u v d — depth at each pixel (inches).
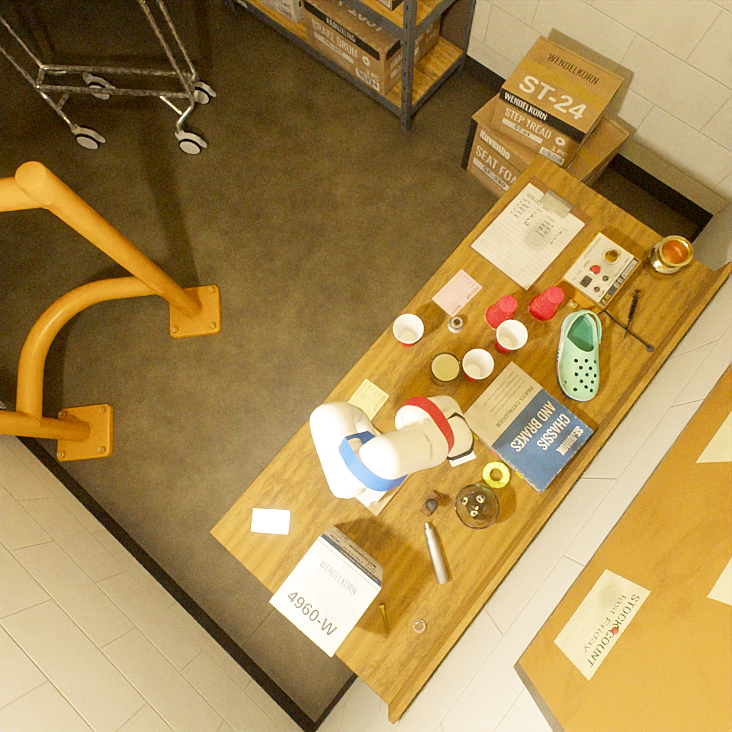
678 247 53.15
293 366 85.13
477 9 84.57
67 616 54.49
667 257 55.60
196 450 82.35
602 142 78.10
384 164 93.56
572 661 26.61
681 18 64.67
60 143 96.92
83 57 101.46
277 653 74.92
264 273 89.24
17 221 93.27
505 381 51.54
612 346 53.71
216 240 91.05
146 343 86.91
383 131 95.22
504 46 86.75
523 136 76.51
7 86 100.38
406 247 89.52
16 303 89.44
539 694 27.29
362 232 90.47
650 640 22.63
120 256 61.48
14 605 50.43
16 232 92.74
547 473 49.29
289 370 84.99
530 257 56.16
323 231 90.77
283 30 95.47
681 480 30.27
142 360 86.22
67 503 74.16
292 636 75.39
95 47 101.94
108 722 46.82
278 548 50.03
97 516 77.05
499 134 79.01
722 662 18.51
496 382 51.55
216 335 86.84
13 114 98.80
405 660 47.32
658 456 37.28
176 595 74.41
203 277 89.44
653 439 40.30
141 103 98.47
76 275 90.34
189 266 90.03
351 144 94.78
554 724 24.39
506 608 41.76
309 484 51.39
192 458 82.07
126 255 62.01
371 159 93.89
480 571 48.94
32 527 63.20
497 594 45.94
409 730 41.16
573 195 57.98
